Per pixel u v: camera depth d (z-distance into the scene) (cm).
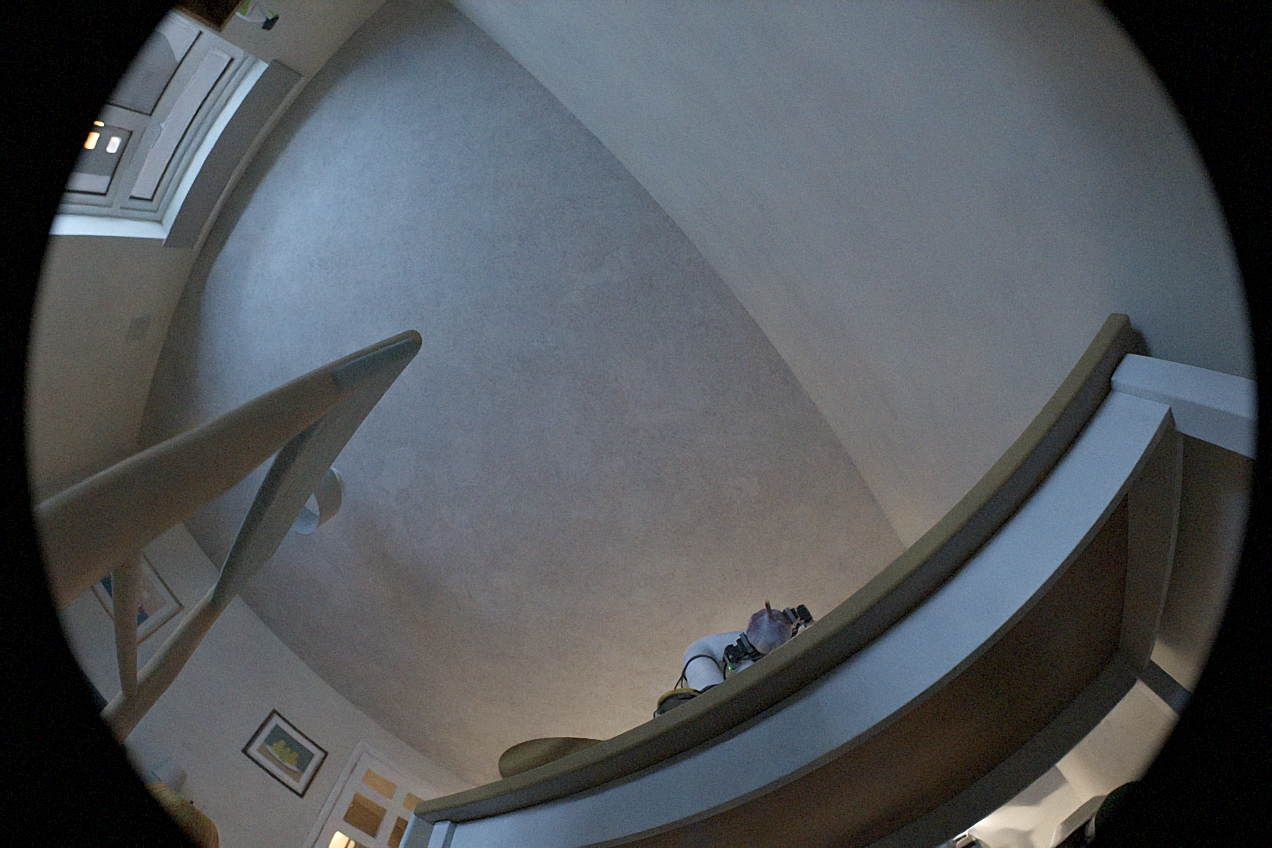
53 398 90.8
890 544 213.9
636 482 200.2
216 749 130.0
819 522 208.2
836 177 56.1
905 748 34.3
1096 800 45.5
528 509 203.2
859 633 28.2
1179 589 24.0
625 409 191.3
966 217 37.7
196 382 181.7
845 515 207.7
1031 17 13.6
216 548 213.8
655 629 223.8
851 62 34.3
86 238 75.8
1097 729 57.9
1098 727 57.0
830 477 201.8
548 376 186.9
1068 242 25.7
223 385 183.0
